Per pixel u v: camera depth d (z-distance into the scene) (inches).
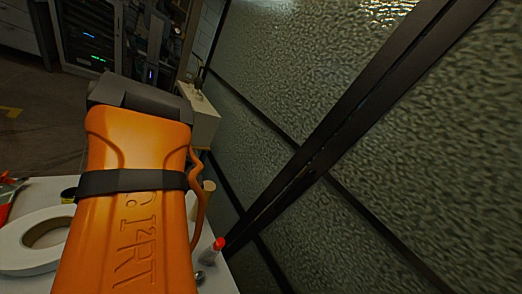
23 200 11.25
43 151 33.36
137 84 3.96
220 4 89.25
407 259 12.10
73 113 47.06
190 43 64.38
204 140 30.11
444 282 10.42
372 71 13.72
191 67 107.28
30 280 8.70
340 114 16.12
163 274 2.02
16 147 30.48
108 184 2.18
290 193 19.05
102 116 2.78
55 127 39.66
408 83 11.86
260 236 26.21
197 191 3.48
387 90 12.96
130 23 43.06
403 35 11.88
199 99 28.83
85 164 37.39
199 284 13.99
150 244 2.14
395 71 12.45
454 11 9.69
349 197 15.67
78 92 55.92
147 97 3.94
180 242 2.50
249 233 28.10
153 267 2.00
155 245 2.17
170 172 3.06
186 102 5.07
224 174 34.82
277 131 22.71
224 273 16.68
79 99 53.44
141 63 60.76
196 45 98.59
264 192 24.92
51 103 44.66
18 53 52.00
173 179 3.05
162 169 2.93
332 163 16.93
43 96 44.73
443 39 10.20
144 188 2.51
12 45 44.49
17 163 28.58
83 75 65.01
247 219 28.40
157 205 2.55
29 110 38.53
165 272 2.06
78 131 43.28
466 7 9.27
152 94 4.14
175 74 72.90
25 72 47.38
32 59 54.15
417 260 11.60
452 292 10.07
